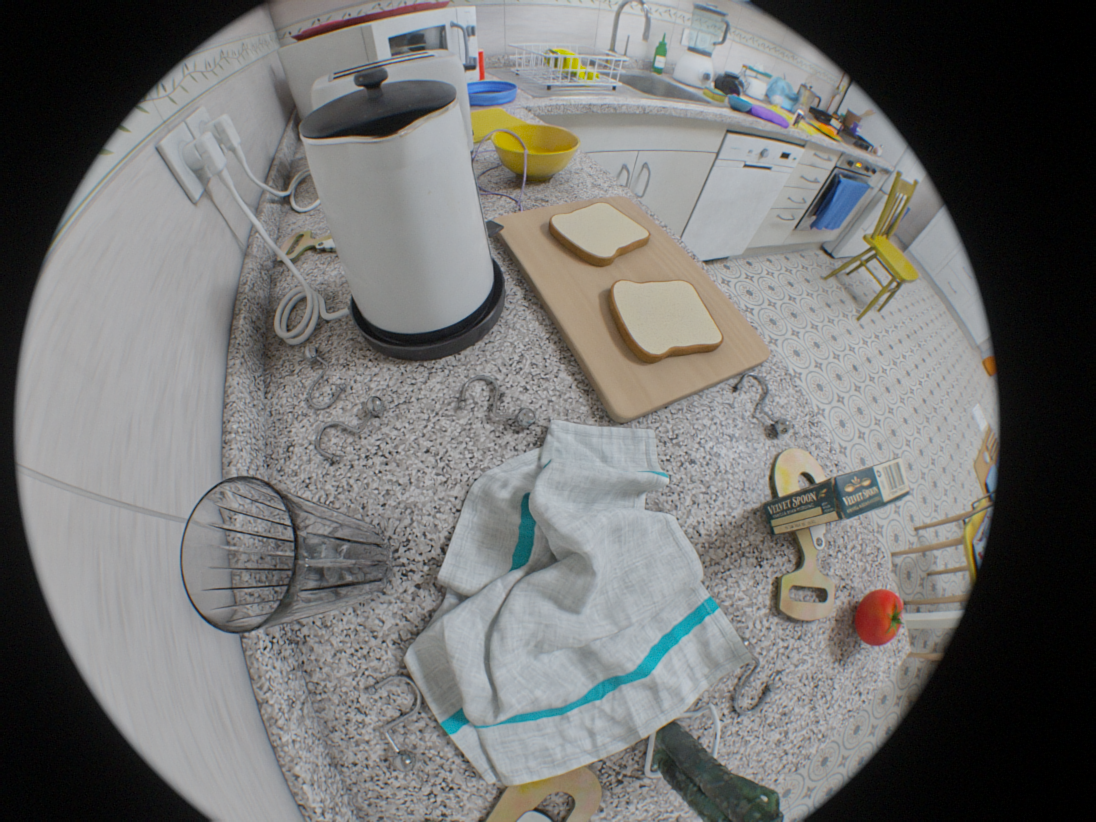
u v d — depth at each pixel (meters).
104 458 0.125
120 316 0.151
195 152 0.213
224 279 0.305
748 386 0.320
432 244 0.233
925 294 1.798
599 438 0.298
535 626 0.216
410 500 0.279
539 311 0.360
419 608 0.244
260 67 0.427
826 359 1.420
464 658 0.193
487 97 0.638
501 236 0.396
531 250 0.380
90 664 0.069
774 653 0.215
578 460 0.287
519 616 0.216
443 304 0.287
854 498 0.175
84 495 0.105
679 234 1.325
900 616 0.174
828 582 0.228
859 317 1.533
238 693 0.159
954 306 1.649
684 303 0.329
